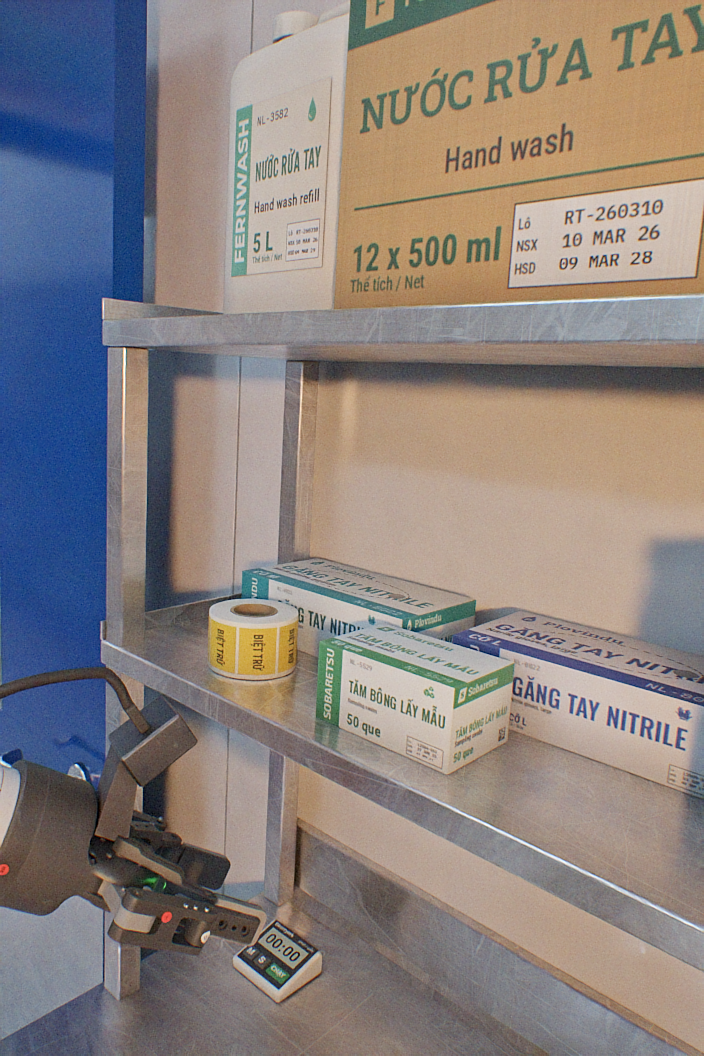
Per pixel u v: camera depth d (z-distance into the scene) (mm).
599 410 734
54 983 1261
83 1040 819
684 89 415
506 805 531
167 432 1210
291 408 946
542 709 629
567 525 766
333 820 1028
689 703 552
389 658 612
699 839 501
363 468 941
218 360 1111
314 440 960
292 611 768
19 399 1178
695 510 683
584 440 747
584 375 741
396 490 909
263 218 720
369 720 616
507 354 578
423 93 526
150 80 1166
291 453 952
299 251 689
